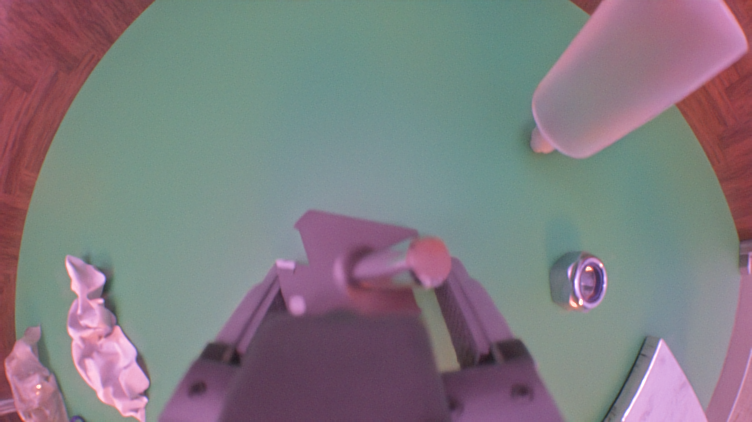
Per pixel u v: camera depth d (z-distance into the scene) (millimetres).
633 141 140
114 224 127
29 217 128
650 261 126
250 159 133
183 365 115
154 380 112
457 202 130
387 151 133
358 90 139
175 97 141
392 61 142
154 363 114
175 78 144
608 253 126
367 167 132
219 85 141
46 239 124
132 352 114
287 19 150
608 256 126
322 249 97
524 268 125
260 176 131
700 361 109
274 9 153
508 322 121
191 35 153
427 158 133
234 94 140
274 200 129
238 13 155
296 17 151
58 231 126
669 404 89
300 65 142
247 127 136
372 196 130
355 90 139
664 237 128
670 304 120
